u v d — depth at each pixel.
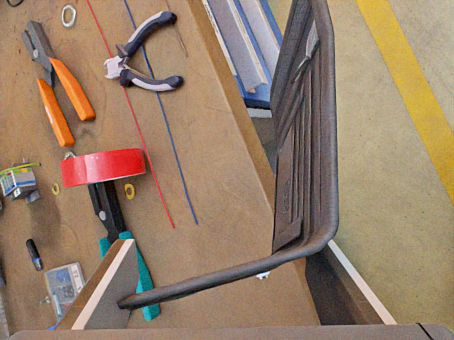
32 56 0.472
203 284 0.096
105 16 0.403
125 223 0.421
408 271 1.049
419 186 1.010
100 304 0.091
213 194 0.342
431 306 1.025
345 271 0.103
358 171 1.101
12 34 0.525
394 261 1.069
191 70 0.341
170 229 0.380
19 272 0.595
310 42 0.148
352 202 1.122
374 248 1.098
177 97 0.355
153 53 0.367
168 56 0.356
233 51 0.481
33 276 0.568
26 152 0.538
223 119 0.326
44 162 0.512
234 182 0.326
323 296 0.110
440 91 0.958
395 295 1.077
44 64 0.458
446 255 0.990
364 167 1.090
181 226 0.370
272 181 0.334
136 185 0.403
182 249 0.373
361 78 1.068
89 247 0.469
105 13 0.403
